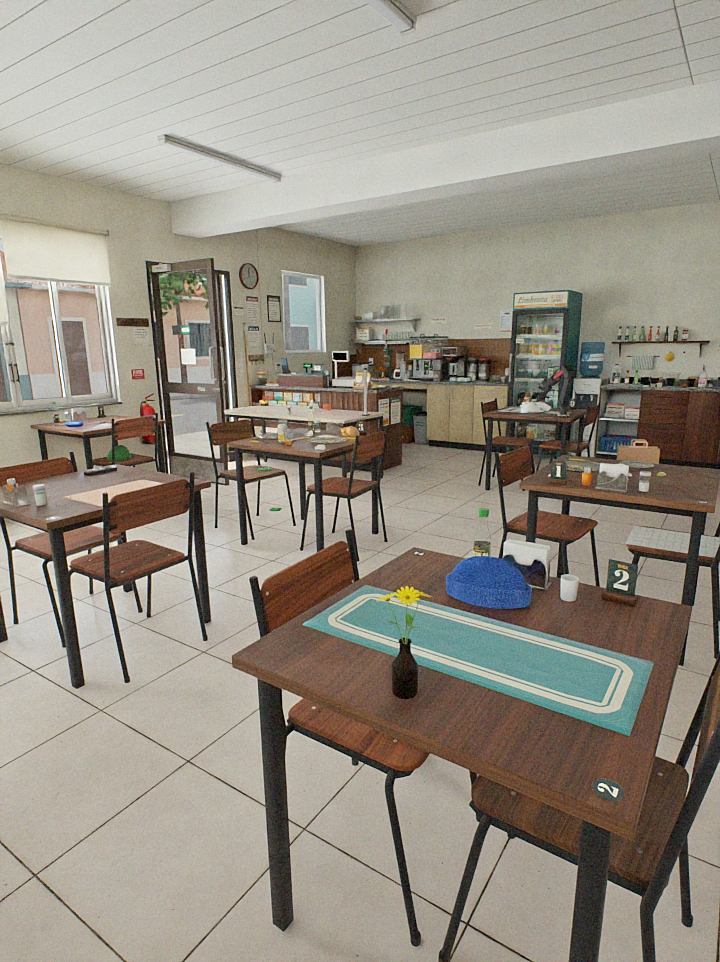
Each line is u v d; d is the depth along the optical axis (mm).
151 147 4231
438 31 2701
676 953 1331
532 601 1459
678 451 6312
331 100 3451
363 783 1857
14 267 4681
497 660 1185
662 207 6308
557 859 1576
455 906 1249
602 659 1185
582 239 6847
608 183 5327
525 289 7336
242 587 3375
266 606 1428
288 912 1393
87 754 2004
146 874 1545
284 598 1485
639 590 3272
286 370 6796
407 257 8155
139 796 1814
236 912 1439
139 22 2599
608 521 4536
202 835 1666
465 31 2704
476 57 2951
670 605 1428
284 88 3282
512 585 1403
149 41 2761
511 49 2875
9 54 2869
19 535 4360
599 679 1114
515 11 2545
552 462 2663
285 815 1332
